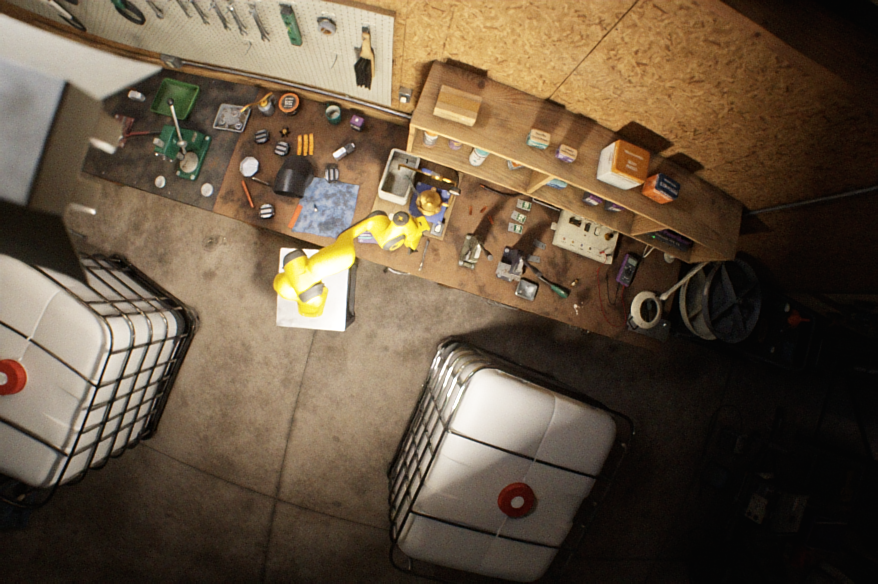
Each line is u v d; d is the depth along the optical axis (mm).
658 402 3447
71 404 1725
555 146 1521
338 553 3081
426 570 3191
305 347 3016
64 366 1701
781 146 1127
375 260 2178
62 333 1697
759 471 3433
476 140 1478
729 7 730
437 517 2024
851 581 3703
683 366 3476
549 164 1519
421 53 1426
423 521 2016
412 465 2453
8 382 1615
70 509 2717
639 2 834
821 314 3276
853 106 845
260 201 2082
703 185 1626
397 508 2348
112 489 2774
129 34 1584
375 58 1489
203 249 2881
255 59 1677
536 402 2084
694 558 3524
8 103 267
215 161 2035
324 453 3052
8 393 1617
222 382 2926
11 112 267
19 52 318
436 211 1985
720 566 3223
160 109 1962
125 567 2795
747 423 3641
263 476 2984
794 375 3739
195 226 2865
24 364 1666
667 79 1093
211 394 2914
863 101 819
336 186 2137
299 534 3032
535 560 2102
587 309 2351
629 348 3384
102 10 1424
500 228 2266
